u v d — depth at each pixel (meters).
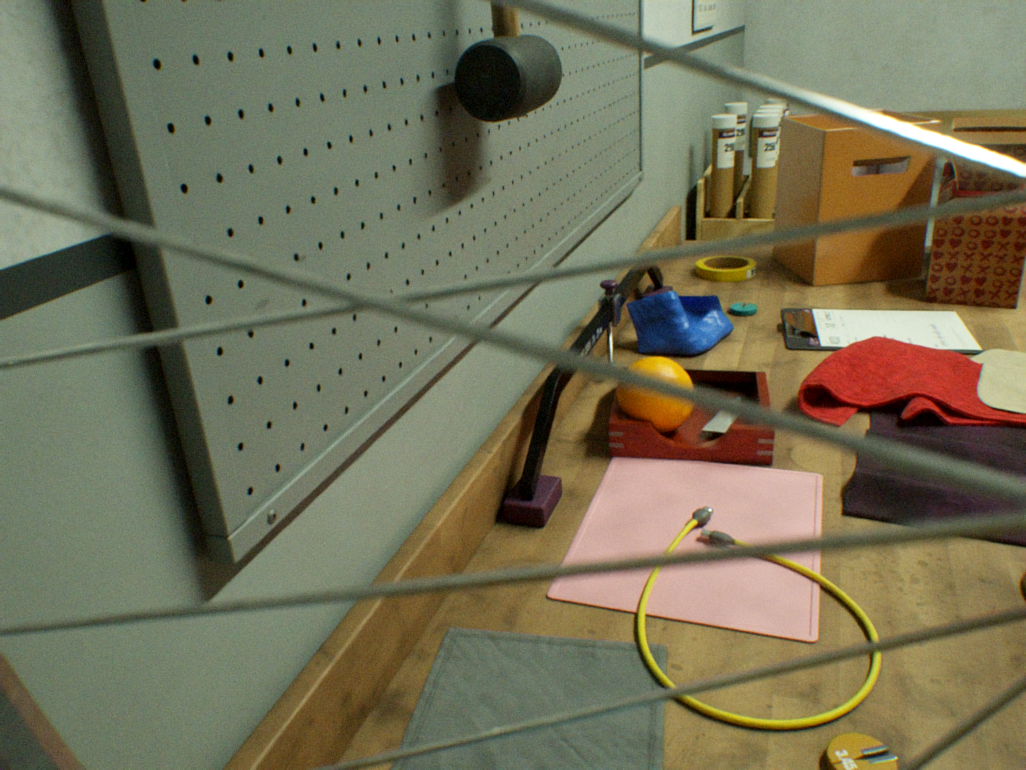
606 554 0.725
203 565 0.435
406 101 0.568
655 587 0.679
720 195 1.817
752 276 1.425
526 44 0.611
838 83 2.657
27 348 0.327
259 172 0.427
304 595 0.121
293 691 0.504
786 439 0.896
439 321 0.087
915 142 0.106
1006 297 1.206
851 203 1.308
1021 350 1.070
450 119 0.636
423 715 0.572
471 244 0.693
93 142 0.349
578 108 0.952
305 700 0.498
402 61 0.558
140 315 0.380
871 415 0.927
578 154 0.967
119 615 0.146
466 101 0.607
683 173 1.776
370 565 0.605
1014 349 1.075
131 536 0.386
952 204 0.105
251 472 0.441
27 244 0.324
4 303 0.316
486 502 0.757
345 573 0.573
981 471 0.069
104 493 0.369
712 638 0.623
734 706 0.562
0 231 0.313
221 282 0.407
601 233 1.160
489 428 0.810
